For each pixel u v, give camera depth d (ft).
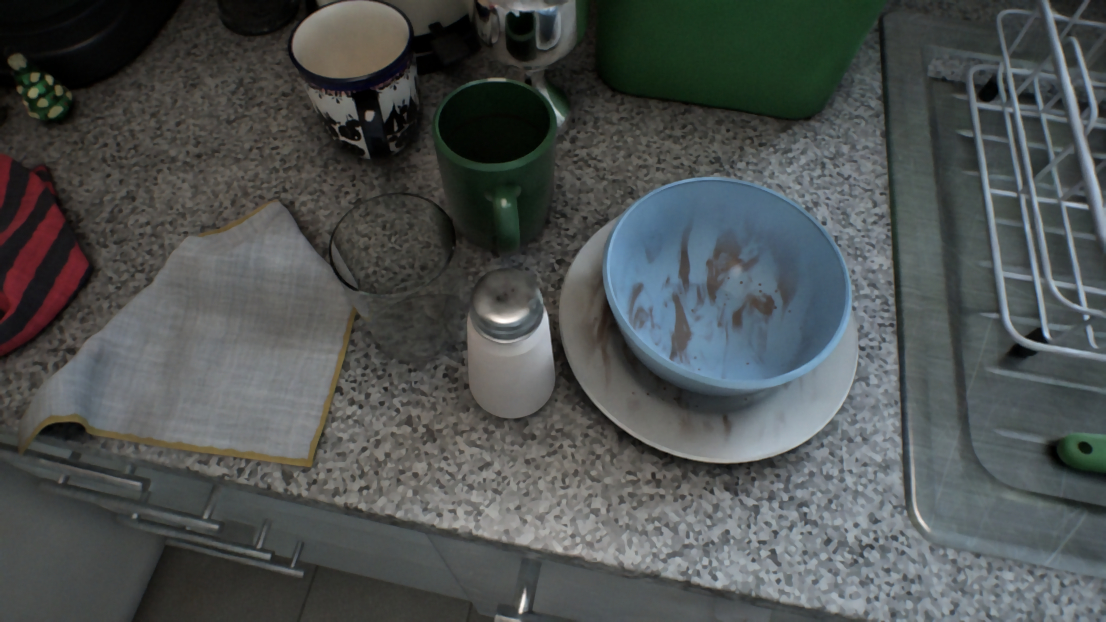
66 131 1.849
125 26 1.898
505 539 1.325
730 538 1.326
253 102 1.899
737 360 1.455
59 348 1.525
